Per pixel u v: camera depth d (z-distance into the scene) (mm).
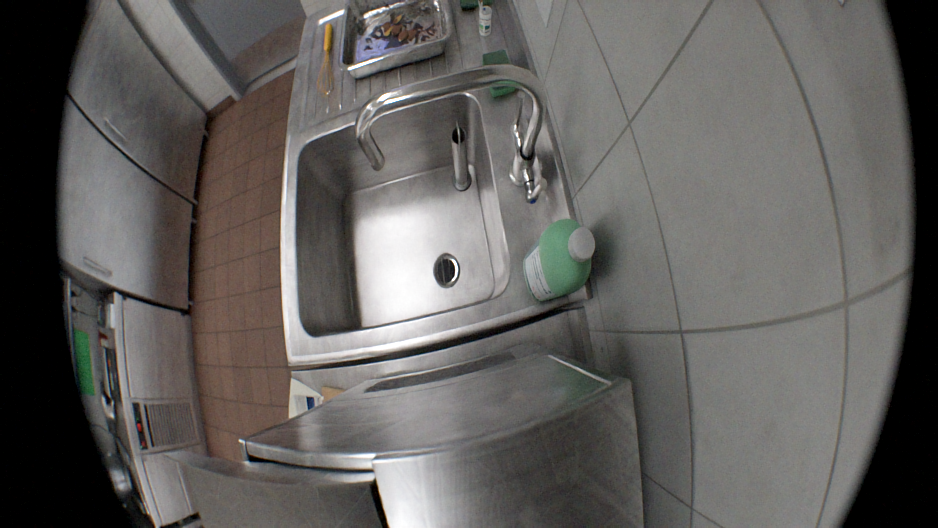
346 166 768
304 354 490
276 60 1677
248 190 1467
